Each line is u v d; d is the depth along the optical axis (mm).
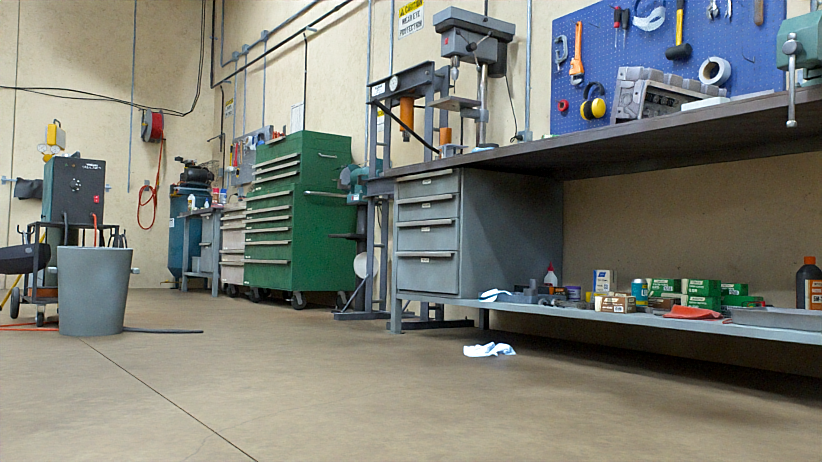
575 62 3541
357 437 1492
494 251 3331
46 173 3901
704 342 2931
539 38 3867
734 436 1602
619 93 2442
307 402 1846
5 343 2960
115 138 8231
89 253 3237
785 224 2674
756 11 2770
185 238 7694
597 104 3361
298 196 5224
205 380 2147
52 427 1537
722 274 2878
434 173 3359
